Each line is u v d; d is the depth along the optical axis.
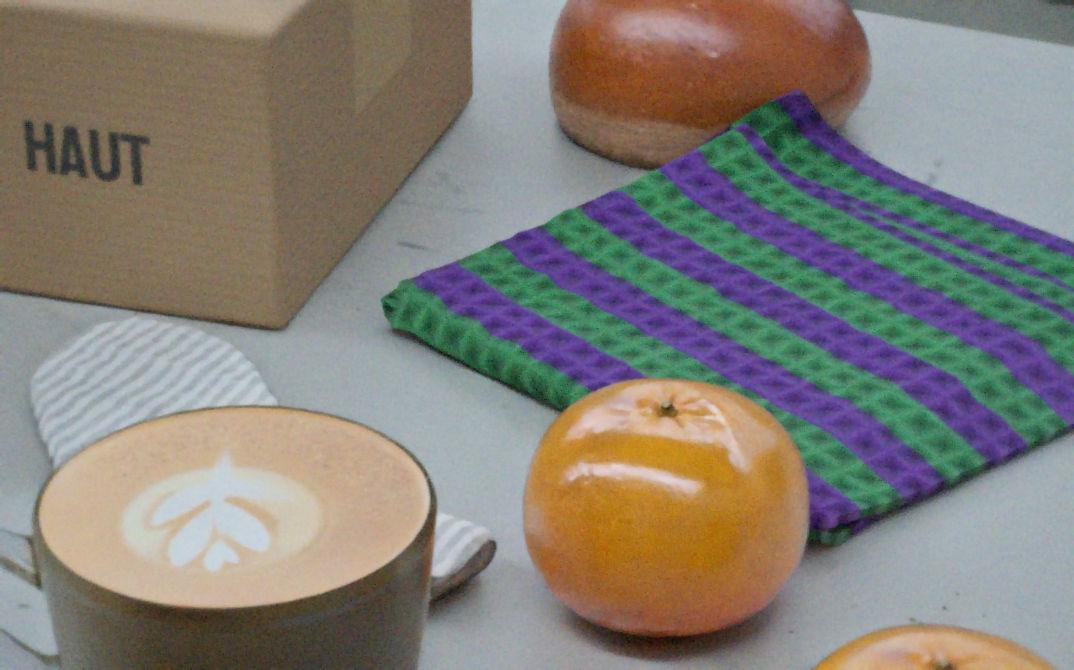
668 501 0.718
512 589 0.763
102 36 0.852
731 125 0.957
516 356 0.844
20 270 0.895
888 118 1.008
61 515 0.648
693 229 0.909
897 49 1.058
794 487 0.736
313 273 0.895
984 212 0.933
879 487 0.792
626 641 0.744
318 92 0.878
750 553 0.724
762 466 0.729
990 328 0.855
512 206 0.951
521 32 1.071
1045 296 0.879
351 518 0.647
